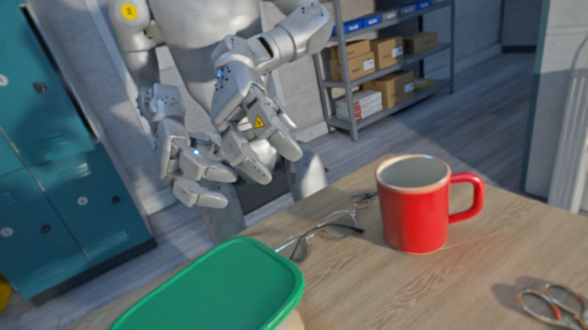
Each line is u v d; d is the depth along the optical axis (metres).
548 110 1.257
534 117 1.310
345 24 2.298
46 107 1.232
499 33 3.604
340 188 0.513
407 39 2.612
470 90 2.813
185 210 2.051
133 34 0.595
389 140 2.288
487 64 3.382
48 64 1.171
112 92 1.846
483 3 3.312
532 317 0.269
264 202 1.912
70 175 1.406
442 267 0.333
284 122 0.461
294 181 0.770
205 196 0.455
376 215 0.432
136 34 0.598
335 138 2.542
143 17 0.584
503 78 2.893
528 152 1.385
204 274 0.318
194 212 2.002
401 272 0.339
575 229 0.339
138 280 1.543
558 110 1.228
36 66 1.168
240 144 0.386
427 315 0.290
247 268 0.312
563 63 1.157
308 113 2.588
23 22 1.106
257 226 0.472
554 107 1.235
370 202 0.462
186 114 2.111
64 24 1.652
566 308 0.266
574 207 1.252
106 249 1.574
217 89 0.412
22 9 1.257
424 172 0.374
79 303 1.494
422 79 2.895
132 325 0.281
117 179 1.511
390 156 0.570
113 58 1.791
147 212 2.103
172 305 0.291
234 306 0.274
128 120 1.930
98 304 1.458
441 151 1.984
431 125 2.353
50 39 1.325
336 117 2.627
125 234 1.604
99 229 1.534
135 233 1.628
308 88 2.519
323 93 2.502
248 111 0.374
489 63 3.397
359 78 2.291
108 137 1.901
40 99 1.218
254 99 0.371
